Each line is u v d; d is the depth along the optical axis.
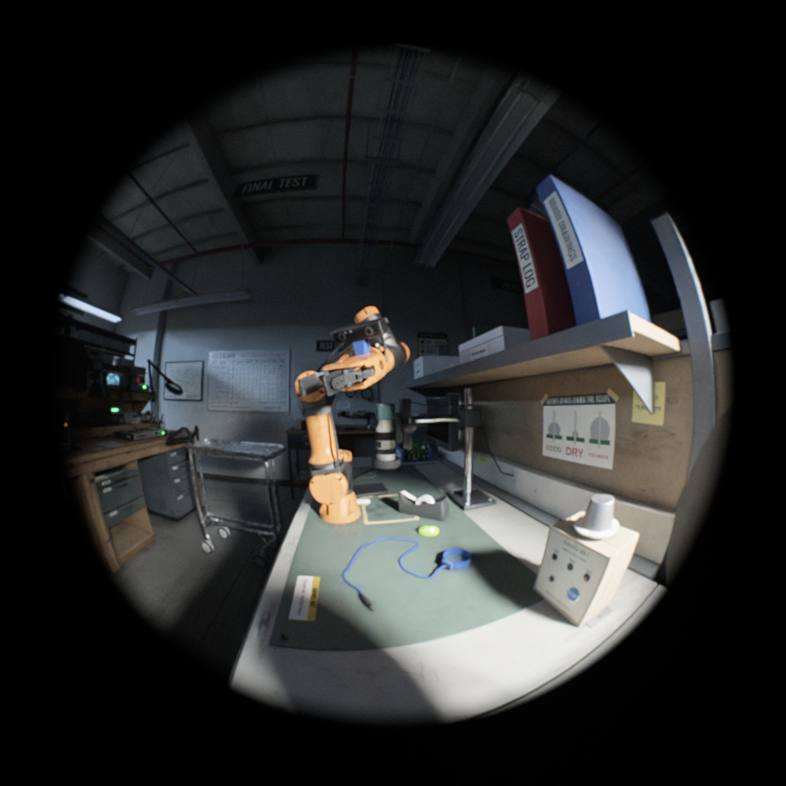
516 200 2.353
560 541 0.276
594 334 0.253
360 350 0.498
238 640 0.599
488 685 0.121
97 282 1.825
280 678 0.128
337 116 1.262
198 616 0.644
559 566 0.260
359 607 0.308
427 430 1.280
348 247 3.632
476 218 2.781
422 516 0.683
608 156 1.073
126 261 1.998
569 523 0.296
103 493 0.728
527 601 0.270
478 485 0.941
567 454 0.585
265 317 3.351
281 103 0.975
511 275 4.145
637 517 0.288
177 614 0.575
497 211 2.655
